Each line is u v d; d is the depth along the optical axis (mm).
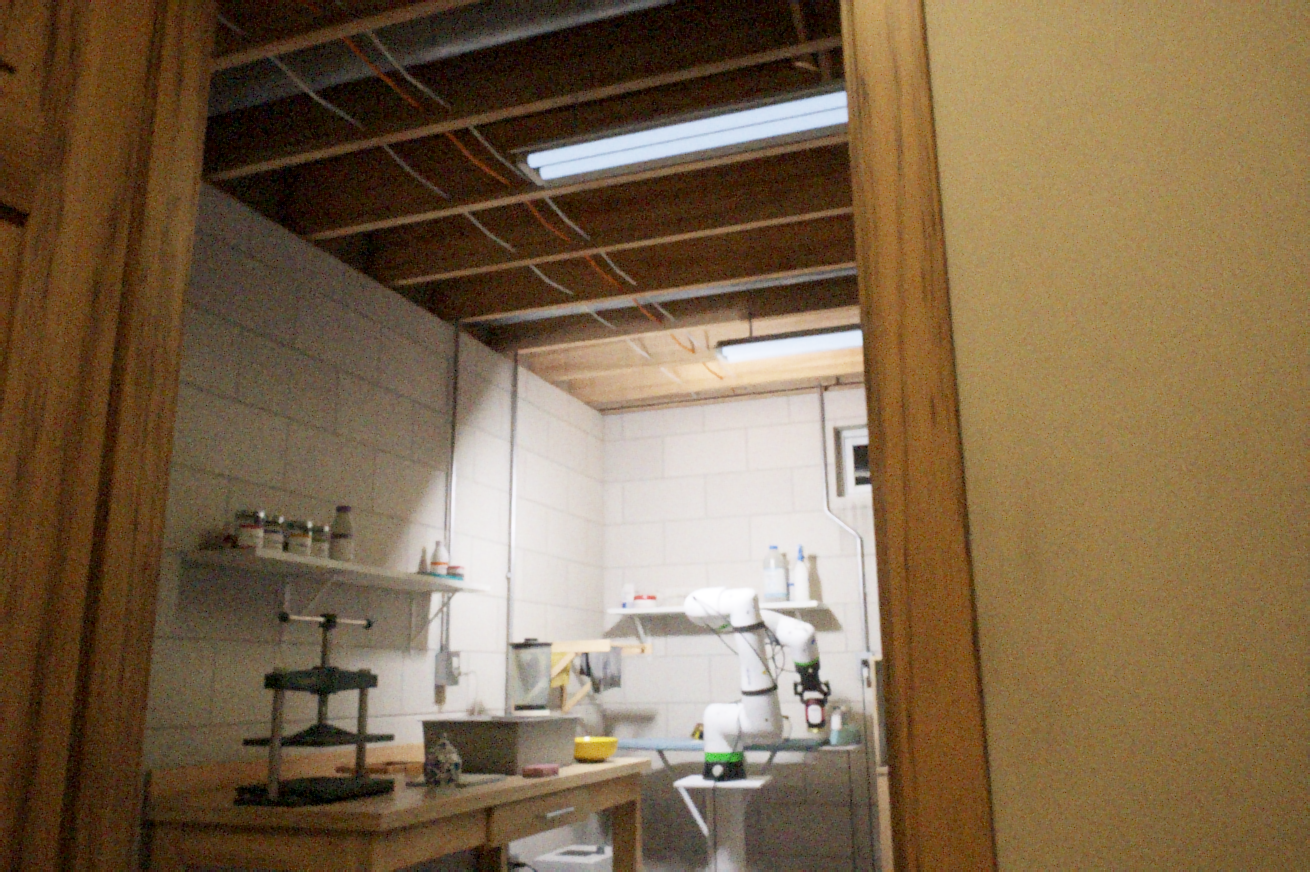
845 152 2976
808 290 3791
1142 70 778
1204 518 698
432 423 3573
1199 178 747
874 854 4176
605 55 2348
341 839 2130
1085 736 693
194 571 2502
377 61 2316
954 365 778
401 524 3341
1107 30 795
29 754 941
